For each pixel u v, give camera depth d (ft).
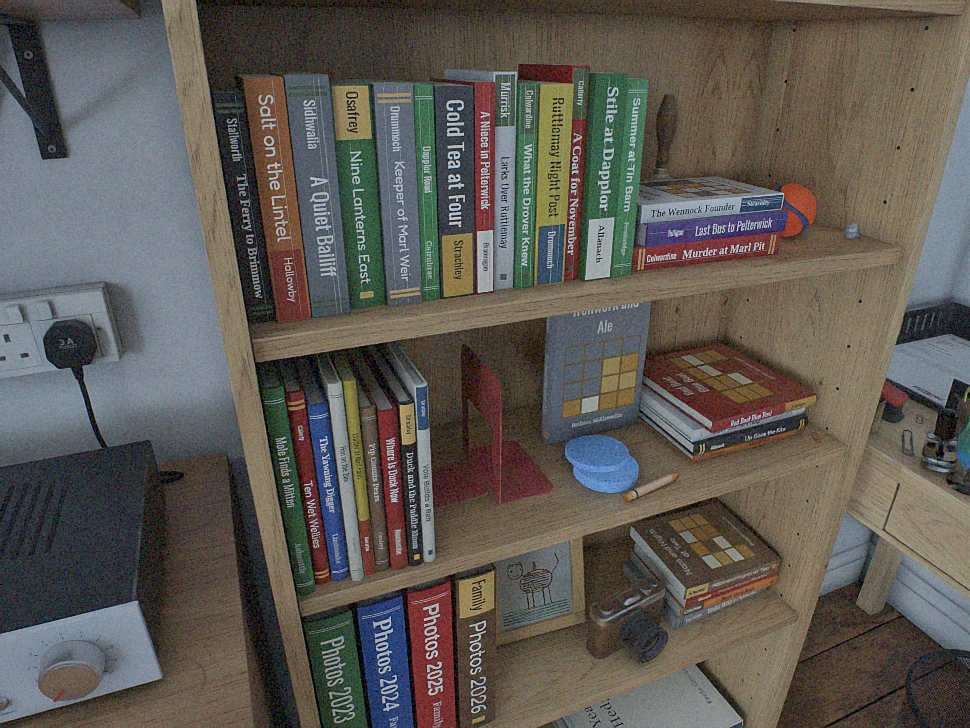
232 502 2.518
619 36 2.633
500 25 2.436
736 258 2.328
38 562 1.720
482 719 2.781
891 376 3.622
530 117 1.816
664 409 2.866
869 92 2.516
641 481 2.663
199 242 2.463
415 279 1.881
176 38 1.308
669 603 3.323
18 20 1.799
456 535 2.365
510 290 2.015
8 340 2.256
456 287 1.943
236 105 1.537
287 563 1.943
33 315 2.239
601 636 3.047
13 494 1.989
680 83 2.827
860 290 2.713
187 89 1.353
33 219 2.218
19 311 2.198
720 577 3.224
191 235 2.442
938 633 4.879
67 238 2.284
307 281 1.770
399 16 2.290
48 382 2.452
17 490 2.007
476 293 1.976
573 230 2.033
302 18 2.177
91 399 2.540
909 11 2.068
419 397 1.954
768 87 2.975
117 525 1.863
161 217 2.376
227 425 2.806
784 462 2.783
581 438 2.822
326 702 2.386
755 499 3.530
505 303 1.914
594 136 1.898
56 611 1.567
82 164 2.210
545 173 1.899
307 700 2.206
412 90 1.665
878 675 4.661
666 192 2.328
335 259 1.760
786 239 2.587
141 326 2.504
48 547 1.773
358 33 2.262
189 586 2.060
